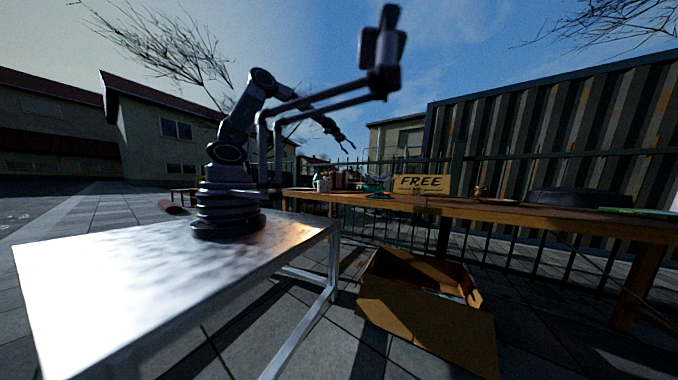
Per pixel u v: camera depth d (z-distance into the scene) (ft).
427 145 6.180
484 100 5.146
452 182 3.018
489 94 5.059
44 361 0.423
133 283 0.739
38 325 0.522
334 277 2.186
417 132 24.794
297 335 1.495
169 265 0.897
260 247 1.175
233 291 0.791
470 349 1.526
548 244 4.706
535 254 4.233
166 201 8.472
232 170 1.386
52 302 0.615
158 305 0.619
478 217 1.326
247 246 1.185
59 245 1.094
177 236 1.333
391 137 26.660
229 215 1.358
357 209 10.289
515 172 4.932
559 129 4.390
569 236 4.511
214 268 0.883
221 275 0.823
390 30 0.712
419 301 1.880
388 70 0.704
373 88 0.842
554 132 4.423
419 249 3.543
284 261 1.135
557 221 1.090
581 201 1.705
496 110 5.037
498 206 1.587
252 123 1.509
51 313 0.568
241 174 1.454
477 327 1.597
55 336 0.489
